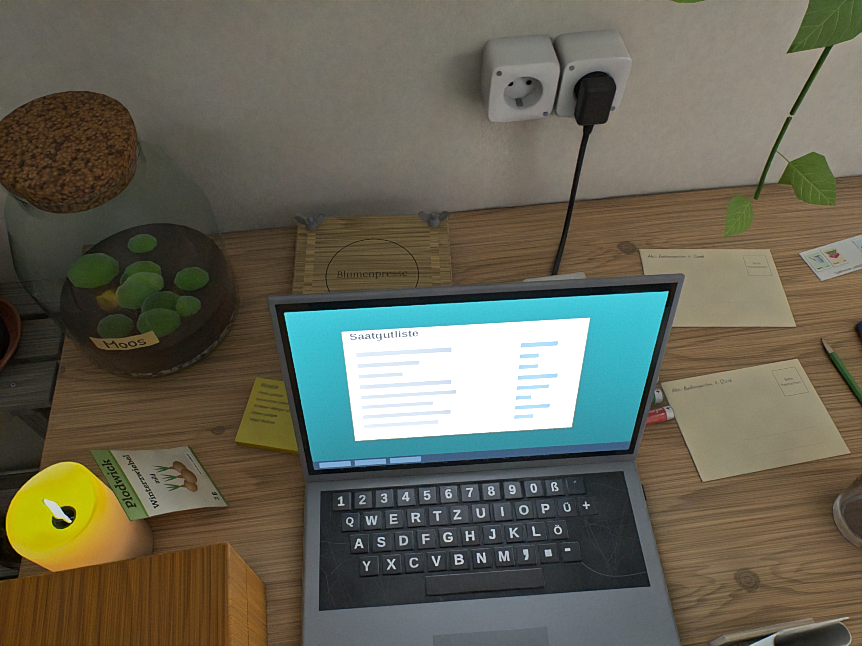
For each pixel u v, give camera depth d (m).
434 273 0.774
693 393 0.738
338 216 0.868
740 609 0.620
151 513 0.590
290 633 0.608
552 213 0.880
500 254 0.843
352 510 0.652
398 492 0.660
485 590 0.612
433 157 0.804
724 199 0.895
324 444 0.633
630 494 0.662
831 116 0.827
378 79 0.704
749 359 0.763
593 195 0.894
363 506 0.653
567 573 0.621
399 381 0.589
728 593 0.628
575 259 0.839
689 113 0.795
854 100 0.810
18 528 0.544
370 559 0.626
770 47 0.731
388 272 0.775
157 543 0.650
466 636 0.592
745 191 0.903
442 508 0.652
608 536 0.639
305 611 0.603
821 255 0.842
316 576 0.619
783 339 0.778
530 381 0.600
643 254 0.842
